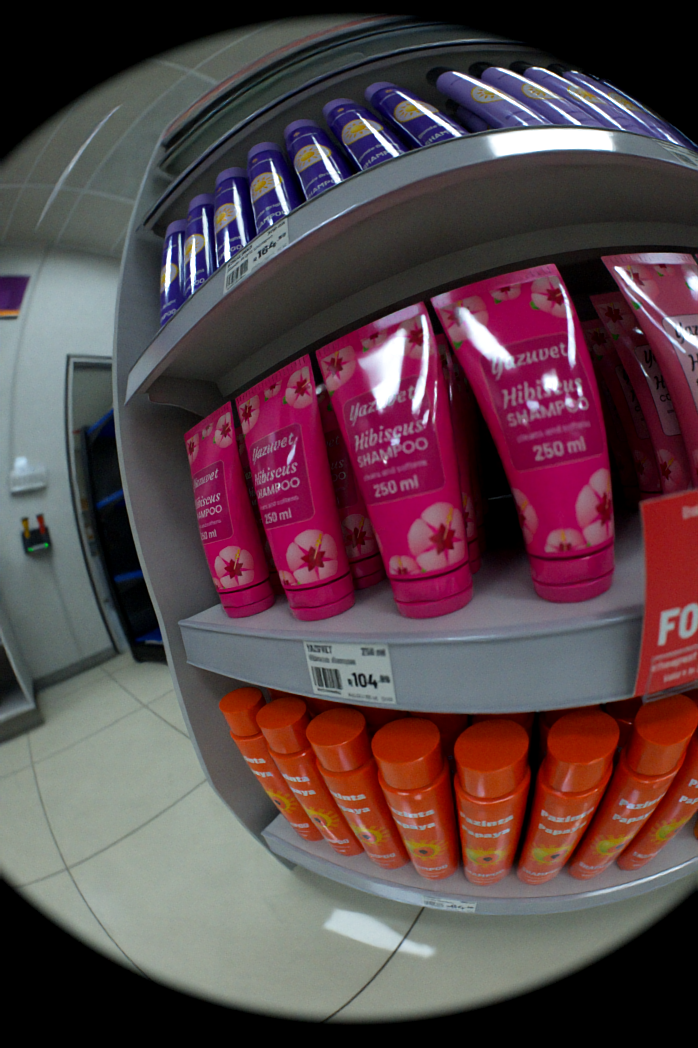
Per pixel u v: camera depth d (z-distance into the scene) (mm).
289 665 200
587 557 126
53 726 673
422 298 253
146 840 307
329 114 117
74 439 3661
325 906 212
